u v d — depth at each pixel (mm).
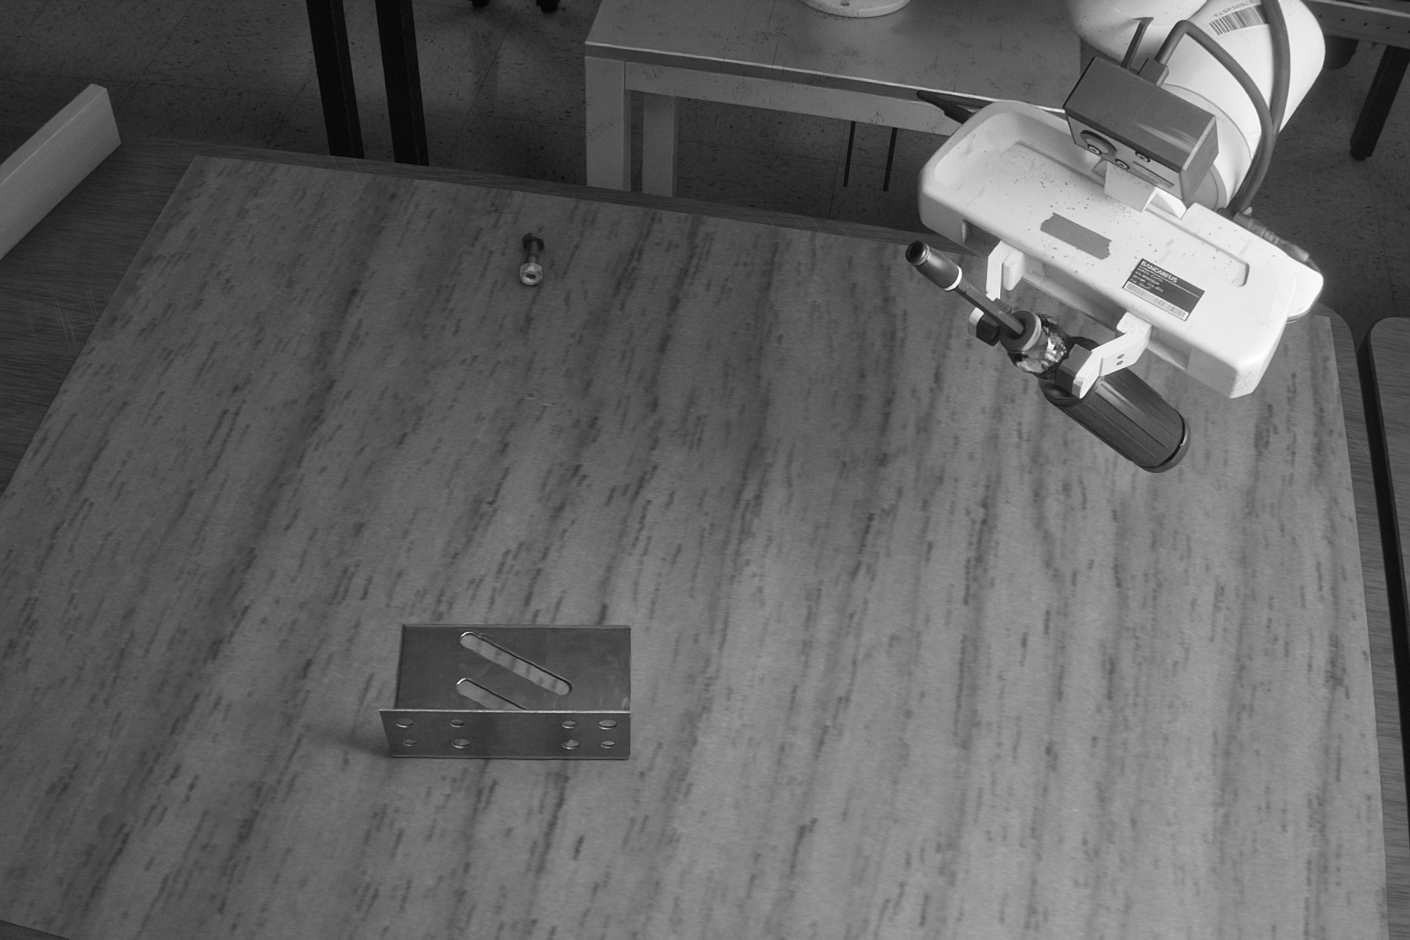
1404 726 1004
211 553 1040
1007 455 1117
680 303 1202
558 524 1066
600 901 895
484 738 928
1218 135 750
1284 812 940
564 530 1063
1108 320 763
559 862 909
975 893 904
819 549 1059
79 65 2593
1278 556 1067
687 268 1227
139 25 2670
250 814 919
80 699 963
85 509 1060
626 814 931
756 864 913
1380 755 967
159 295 1194
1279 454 1127
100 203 1264
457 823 923
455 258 1227
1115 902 901
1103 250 746
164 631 999
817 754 961
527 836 919
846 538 1066
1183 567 1059
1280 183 2484
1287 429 1143
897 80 1346
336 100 2061
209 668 983
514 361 1159
